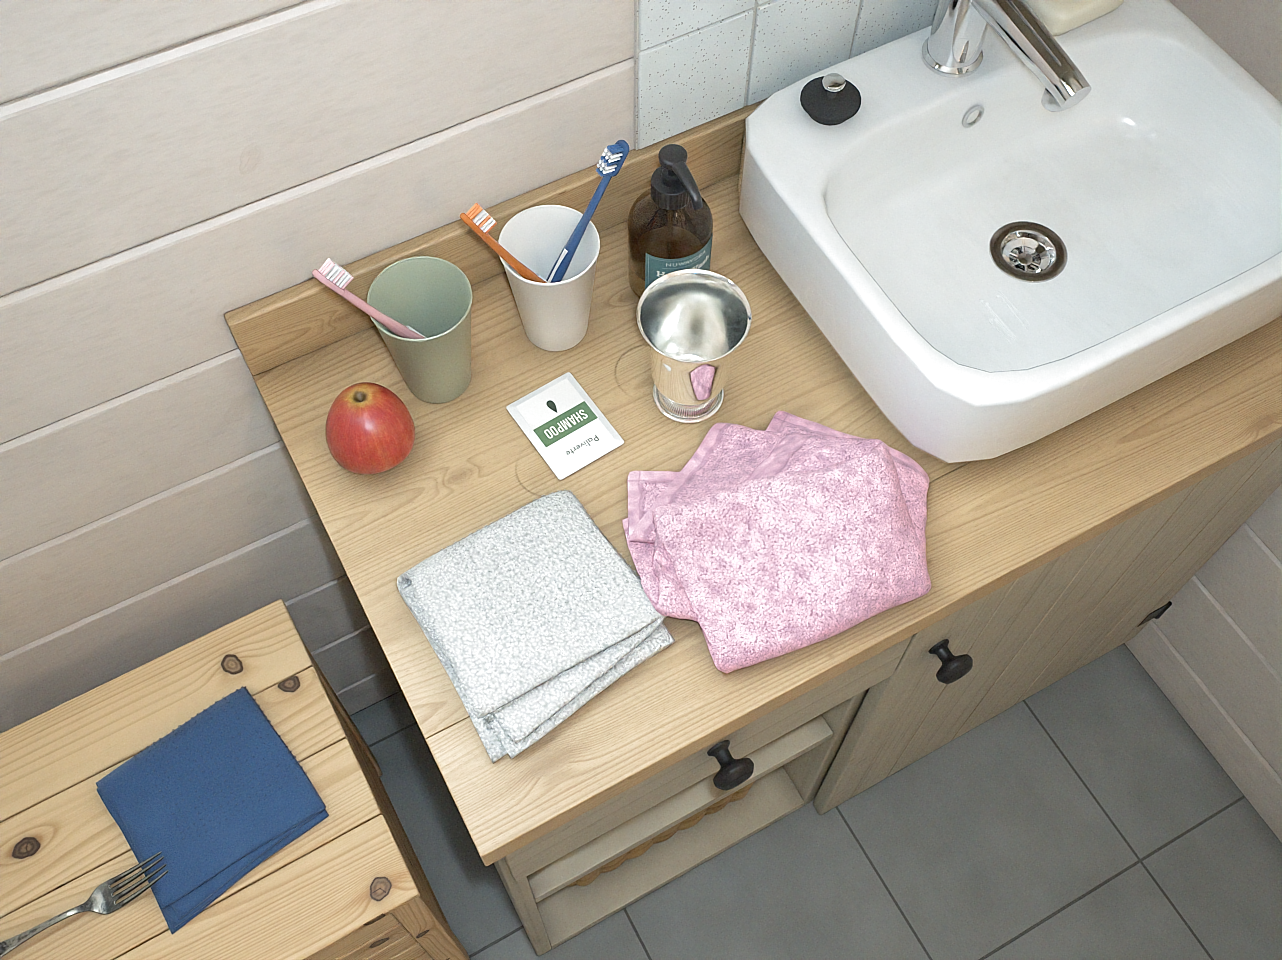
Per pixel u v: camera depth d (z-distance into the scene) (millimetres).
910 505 920
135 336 919
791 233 963
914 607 905
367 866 1067
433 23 827
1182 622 1585
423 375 941
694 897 1558
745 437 956
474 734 857
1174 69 1047
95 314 883
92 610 1173
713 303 937
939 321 1005
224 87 786
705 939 1535
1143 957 1530
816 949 1530
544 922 1439
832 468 879
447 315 972
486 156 951
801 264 970
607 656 866
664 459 964
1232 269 1024
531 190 1004
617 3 893
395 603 904
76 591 1136
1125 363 896
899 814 1610
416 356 913
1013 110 1055
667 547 879
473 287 1043
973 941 1536
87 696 1139
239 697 1125
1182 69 1043
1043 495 951
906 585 874
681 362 892
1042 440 975
